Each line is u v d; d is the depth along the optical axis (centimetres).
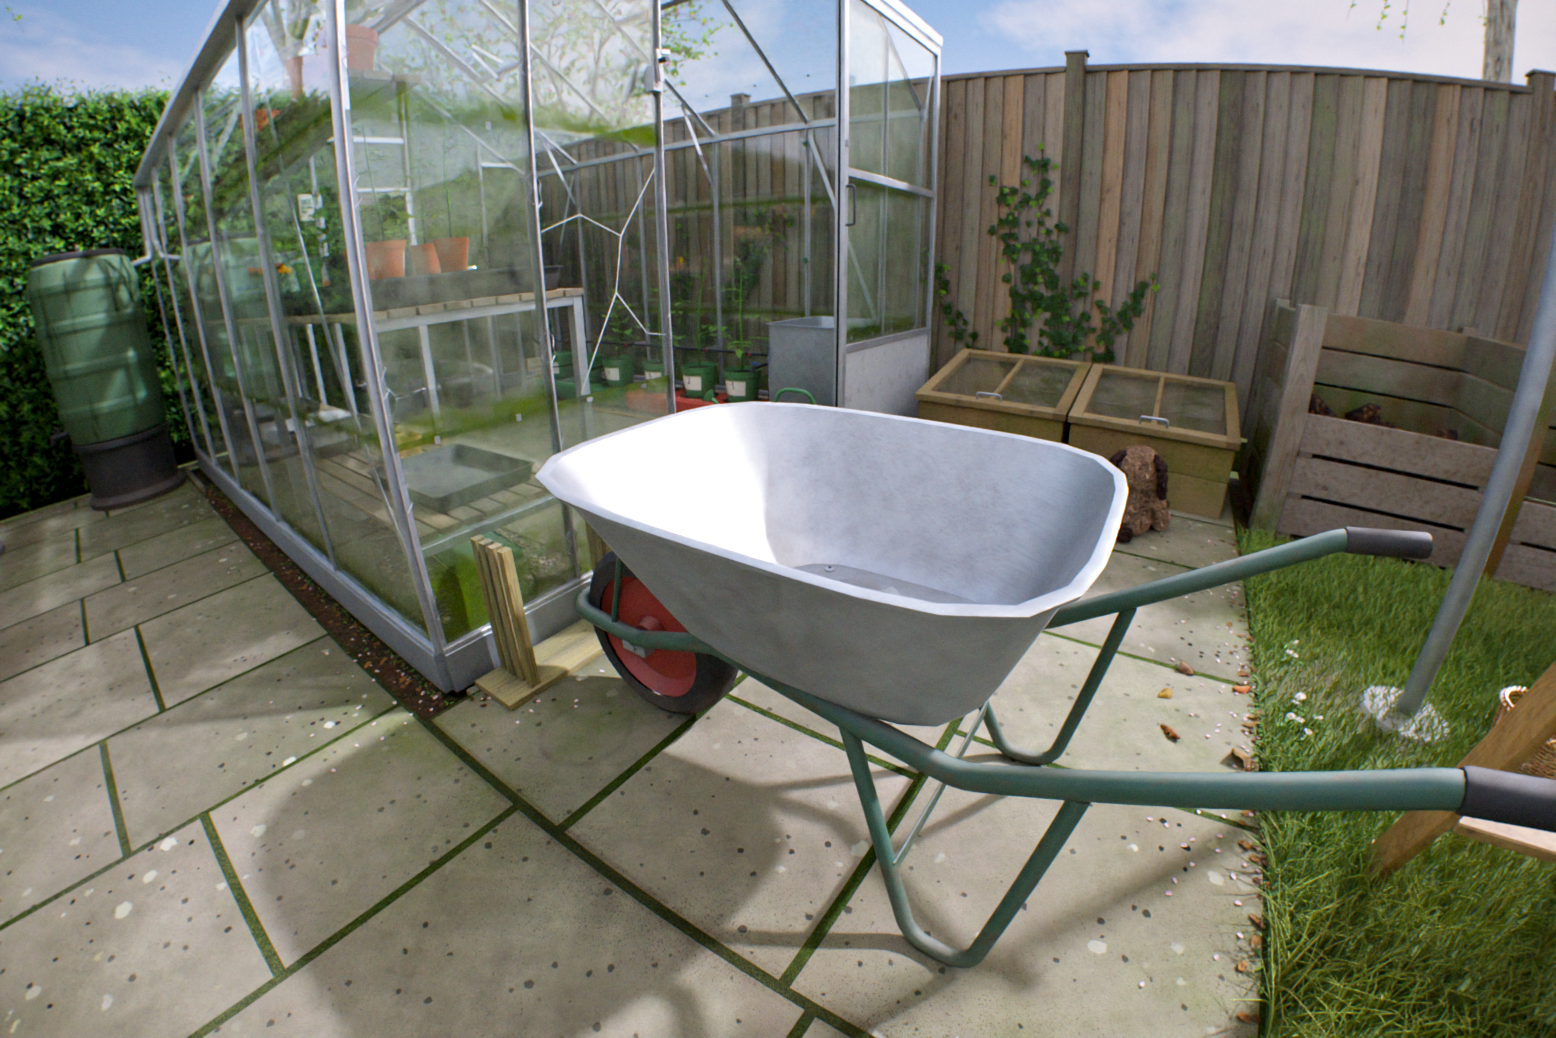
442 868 85.2
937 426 105.3
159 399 241.0
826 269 347.1
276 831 86.8
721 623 74.4
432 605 119.6
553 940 75.9
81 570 169.8
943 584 102.0
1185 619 150.3
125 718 106.1
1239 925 72.8
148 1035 51.5
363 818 92.3
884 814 98.6
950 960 72.0
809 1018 67.2
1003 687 129.0
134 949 61.5
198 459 277.8
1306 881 72.9
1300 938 68.8
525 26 105.8
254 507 202.1
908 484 107.3
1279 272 226.5
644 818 97.7
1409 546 66.3
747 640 73.7
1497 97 155.0
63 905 63.9
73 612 143.8
